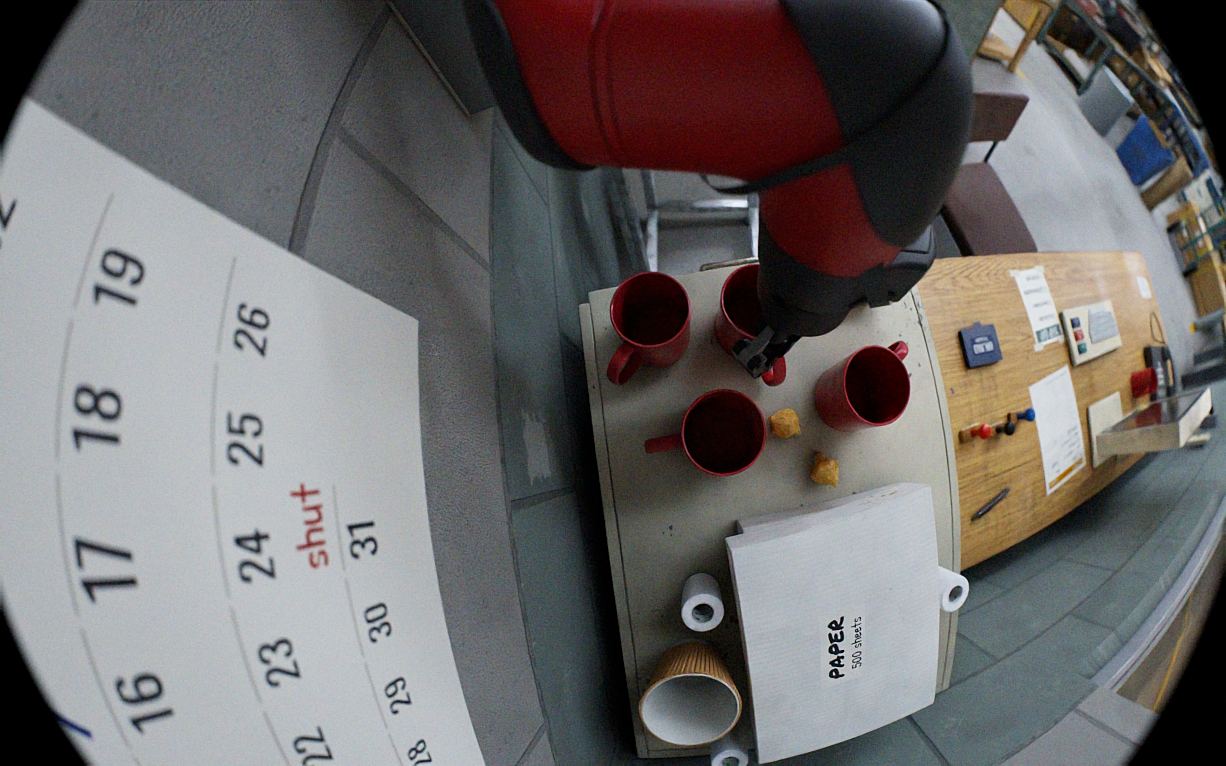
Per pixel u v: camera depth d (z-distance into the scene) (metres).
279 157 0.116
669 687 0.385
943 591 0.293
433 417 0.226
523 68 0.118
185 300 0.076
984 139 0.772
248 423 0.100
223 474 0.085
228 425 0.091
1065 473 0.514
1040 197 1.234
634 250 1.034
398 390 0.192
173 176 0.065
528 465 0.359
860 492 0.404
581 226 0.845
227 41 0.068
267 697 0.069
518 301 0.402
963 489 0.598
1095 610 0.214
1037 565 0.473
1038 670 0.218
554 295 0.543
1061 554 0.439
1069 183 1.167
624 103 0.115
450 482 0.231
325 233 0.149
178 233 0.071
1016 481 0.561
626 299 0.439
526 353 0.403
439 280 0.254
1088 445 0.498
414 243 0.227
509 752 0.194
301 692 0.083
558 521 0.408
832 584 0.307
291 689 0.080
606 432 0.479
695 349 0.476
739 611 0.324
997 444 0.591
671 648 0.399
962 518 0.587
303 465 0.122
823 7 0.070
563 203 0.694
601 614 0.494
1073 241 1.140
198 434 0.078
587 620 0.431
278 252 0.118
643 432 0.470
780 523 0.375
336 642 0.110
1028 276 0.619
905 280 0.178
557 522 0.405
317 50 0.124
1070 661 0.178
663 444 0.381
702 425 0.454
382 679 0.124
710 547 0.430
